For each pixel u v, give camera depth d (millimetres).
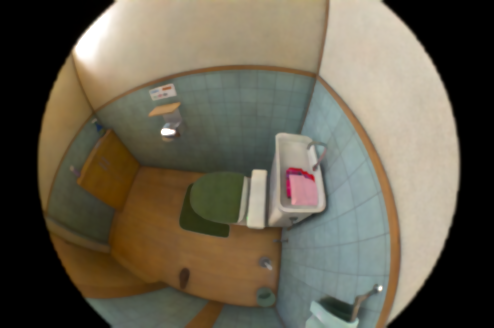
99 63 307
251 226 779
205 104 815
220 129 1000
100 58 274
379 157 218
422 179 79
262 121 902
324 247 410
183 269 930
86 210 651
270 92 710
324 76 485
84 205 632
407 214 104
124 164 1295
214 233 1182
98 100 620
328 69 431
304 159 633
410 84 71
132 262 852
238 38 451
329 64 409
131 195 1376
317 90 584
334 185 439
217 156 1294
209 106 828
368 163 257
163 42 413
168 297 563
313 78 581
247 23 375
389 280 69
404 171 132
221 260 1034
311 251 511
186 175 1575
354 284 169
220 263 1016
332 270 300
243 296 813
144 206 1306
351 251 250
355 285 163
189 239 1138
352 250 247
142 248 995
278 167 562
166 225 1202
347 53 258
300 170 588
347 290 179
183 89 711
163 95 715
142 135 1099
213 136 1070
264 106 799
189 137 1098
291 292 554
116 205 1105
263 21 359
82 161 649
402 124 129
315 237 513
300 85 638
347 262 246
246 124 939
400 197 136
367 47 152
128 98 705
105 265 496
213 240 1149
